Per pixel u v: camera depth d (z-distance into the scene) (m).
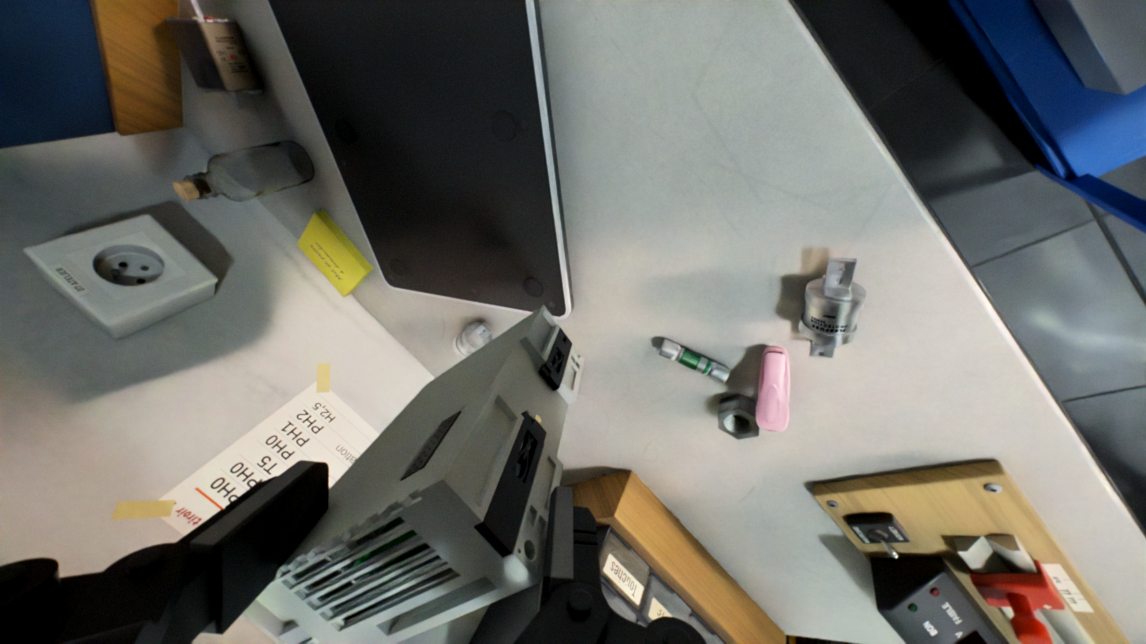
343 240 0.413
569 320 0.343
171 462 0.325
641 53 0.214
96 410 0.312
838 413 0.280
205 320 0.379
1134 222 0.550
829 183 0.209
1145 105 0.601
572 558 0.091
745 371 0.294
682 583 0.398
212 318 0.383
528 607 0.378
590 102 0.239
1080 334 0.901
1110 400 0.944
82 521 0.285
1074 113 0.635
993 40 0.630
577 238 0.295
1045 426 0.227
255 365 0.389
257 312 0.409
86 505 0.289
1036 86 0.637
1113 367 0.908
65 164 0.362
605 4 0.209
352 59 0.266
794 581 0.404
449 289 0.357
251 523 0.091
